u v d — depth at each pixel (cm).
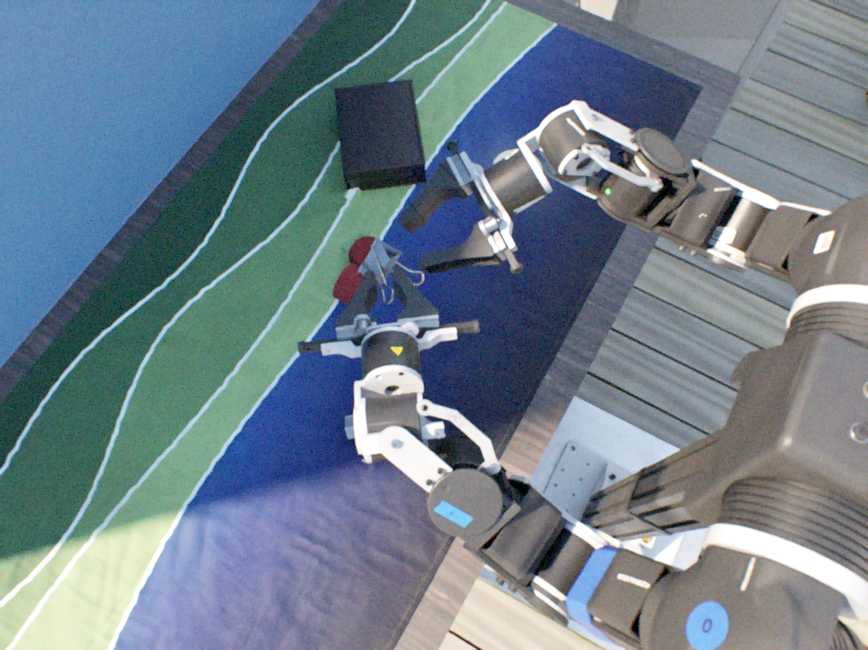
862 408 38.0
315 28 115.6
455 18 115.9
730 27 140.9
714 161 191.3
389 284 96.8
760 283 176.6
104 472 87.0
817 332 40.5
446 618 80.1
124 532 84.2
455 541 83.4
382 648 78.9
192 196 102.9
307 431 88.8
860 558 37.3
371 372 56.8
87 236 95.7
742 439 44.0
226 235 100.1
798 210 55.9
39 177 83.0
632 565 48.3
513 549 54.7
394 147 99.1
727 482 43.6
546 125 63.2
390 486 86.0
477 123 107.4
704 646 37.5
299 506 85.2
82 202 91.6
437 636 79.4
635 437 114.3
